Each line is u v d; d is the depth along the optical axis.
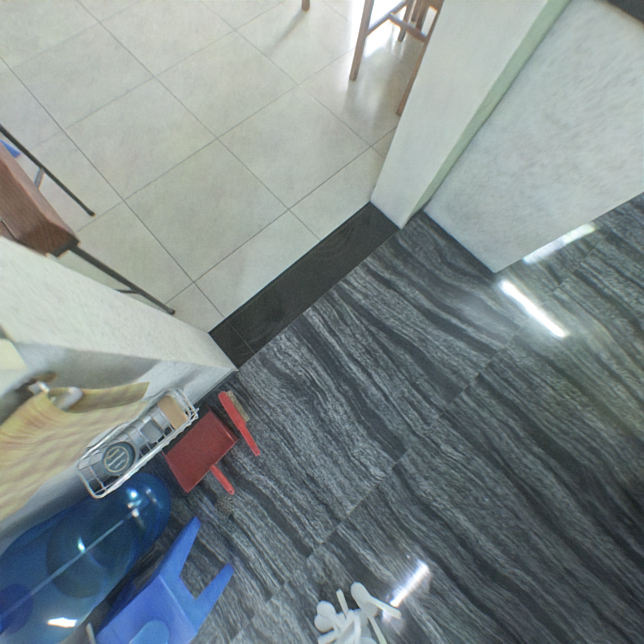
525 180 0.819
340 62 1.427
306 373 1.030
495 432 0.989
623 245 1.186
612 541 0.910
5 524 0.556
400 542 0.900
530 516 0.924
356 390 1.018
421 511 0.923
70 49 1.420
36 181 0.935
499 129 0.782
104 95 1.348
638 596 0.873
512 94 0.708
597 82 0.585
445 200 1.088
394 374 1.034
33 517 0.650
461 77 0.643
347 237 1.175
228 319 1.077
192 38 1.453
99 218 1.179
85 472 0.669
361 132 1.316
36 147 1.265
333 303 1.100
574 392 1.028
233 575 0.871
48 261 0.395
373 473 0.950
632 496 0.944
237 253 1.148
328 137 1.305
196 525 0.885
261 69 1.406
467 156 0.904
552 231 0.857
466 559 0.891
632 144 0.606
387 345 1.062
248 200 1.213
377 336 1.070
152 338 0.517
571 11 0.548
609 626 0.853
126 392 0.390
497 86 0.634
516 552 0.898
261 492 0.930
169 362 0.513
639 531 0.918
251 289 1.110
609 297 1.125
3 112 1.312
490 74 0.598
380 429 0.985
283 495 0.929
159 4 1.514
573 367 1.051
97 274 1.116
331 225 1.188
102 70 1.388
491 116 0.776
